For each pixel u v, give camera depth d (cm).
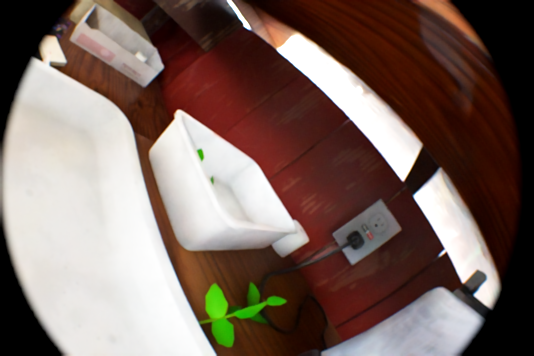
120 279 12.9
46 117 13.0
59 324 6.7
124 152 18.2
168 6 53.8
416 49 15.1
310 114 57.0
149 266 13.9
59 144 13.7
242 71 70.2
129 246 14.5
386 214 41.0
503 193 12.7
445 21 8.9
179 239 21.5
